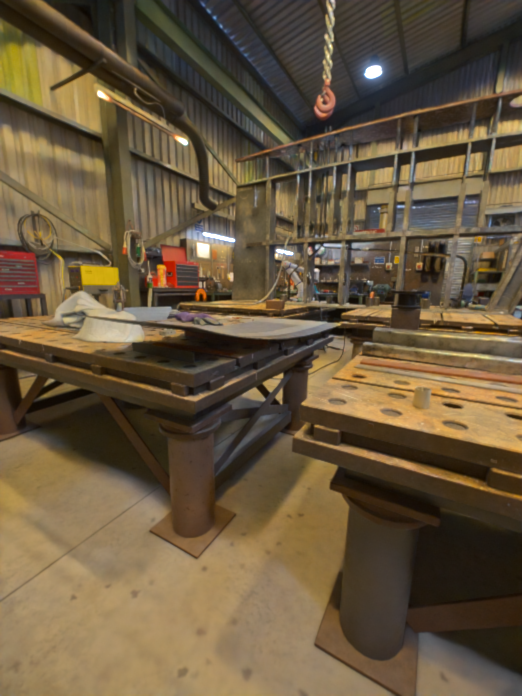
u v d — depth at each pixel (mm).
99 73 3816
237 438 1629
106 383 1206
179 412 1189
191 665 886
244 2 6310
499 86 8060
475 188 8349
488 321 2621
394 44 8022
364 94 9763
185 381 1005
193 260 6606
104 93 3732
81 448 2027
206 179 5861
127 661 894
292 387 2220
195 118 6479
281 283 10444
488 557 1255
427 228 9352
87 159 4661
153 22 4446
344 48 7900
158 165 5788
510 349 1125
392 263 6429
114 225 4897
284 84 8795
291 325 2126
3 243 3734
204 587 1114
